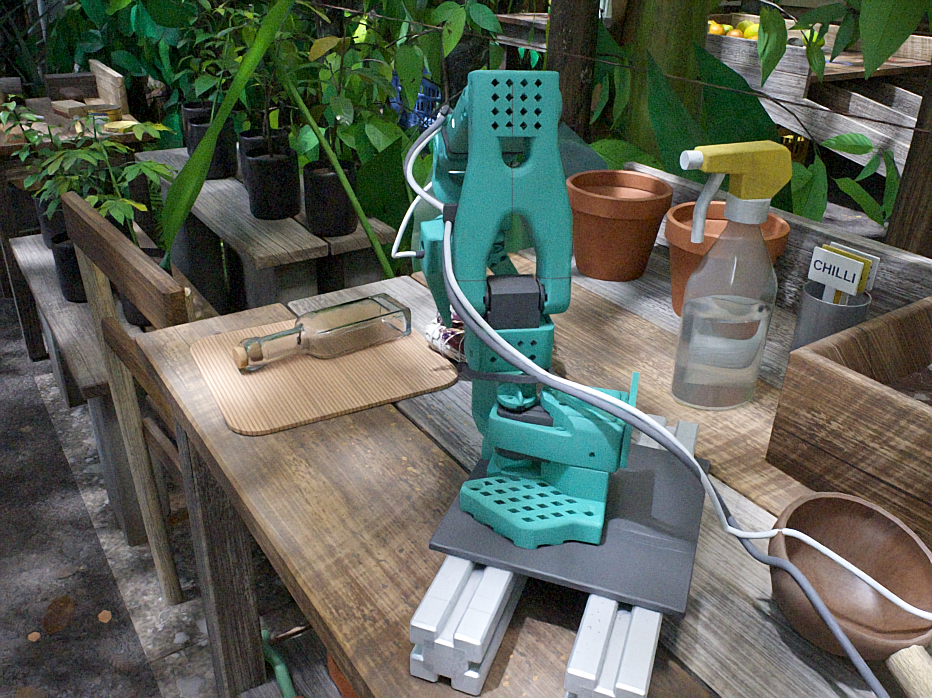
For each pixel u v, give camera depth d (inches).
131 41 139.21
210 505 32.53
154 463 62.01
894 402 20.79
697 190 37.73
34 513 67.13
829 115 92.40
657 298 35.70
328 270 68.18
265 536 21.22
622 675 15.43
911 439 20.61
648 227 35.89
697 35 55.14
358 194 64.92
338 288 67.30
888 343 25.56
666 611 16.82
